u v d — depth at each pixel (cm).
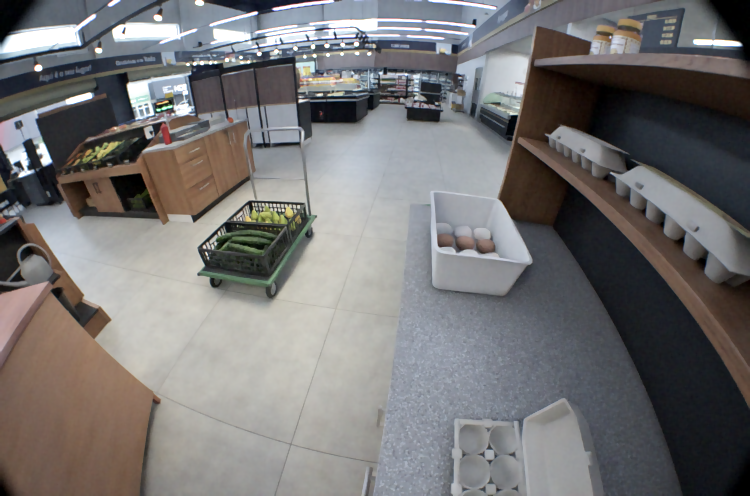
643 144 40.7
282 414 111.9
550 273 64.6
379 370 133.0
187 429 99.3
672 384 29.4
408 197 298.3
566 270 65.8
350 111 681.5
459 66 1314.6
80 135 253.7
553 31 47.6
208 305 163.7
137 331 140.7
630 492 22.5
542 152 54.9
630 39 27.4
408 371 43.7
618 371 40.0
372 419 112.3
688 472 19.6
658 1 105.4
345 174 355.8
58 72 448.2
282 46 1603.6
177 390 114.3
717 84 12.5
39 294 49.4
